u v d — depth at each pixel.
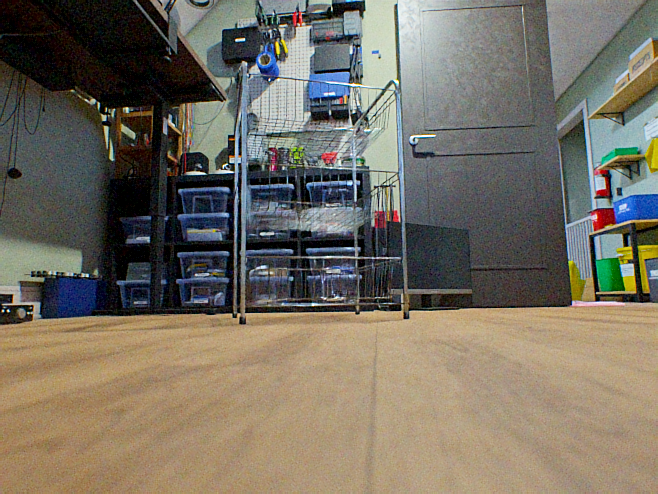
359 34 2.691
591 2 3.507
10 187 1.836
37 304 1.942
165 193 2.223
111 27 1.573
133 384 0.343
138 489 0.150
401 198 1.355
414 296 2.452
